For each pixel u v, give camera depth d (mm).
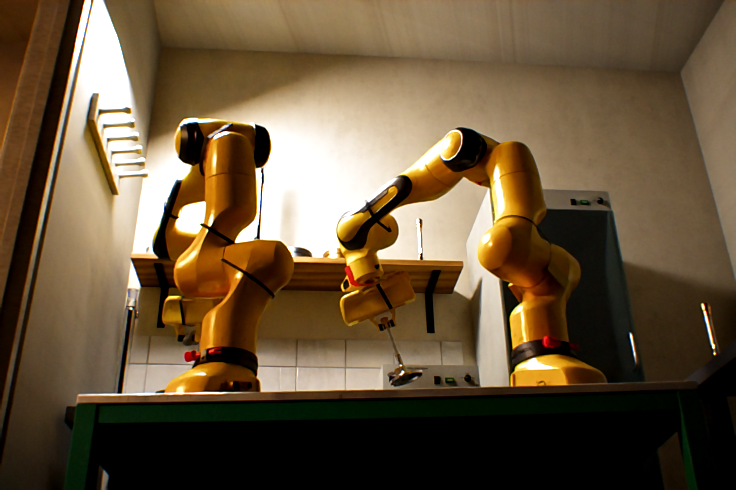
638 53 3185
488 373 2414
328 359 2543
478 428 1509
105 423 1332
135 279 2625
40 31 1933
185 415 1336
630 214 2919
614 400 1334
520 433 1545
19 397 1588
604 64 3240
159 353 2504
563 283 1634
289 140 2947
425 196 2013
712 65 3019
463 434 1542
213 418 1332
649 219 2916
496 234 1611
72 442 1314
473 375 2246
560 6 2959
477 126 3053
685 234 2898
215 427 1354
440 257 2763
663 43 3135
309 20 3003
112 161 2262
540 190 1740
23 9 2918
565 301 1626
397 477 2360
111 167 2252
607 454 1654
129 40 2517
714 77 3003
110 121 2302
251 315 1604
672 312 2737
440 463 1653
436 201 2873
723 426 1800
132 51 2568
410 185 1996
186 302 2190
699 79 3119
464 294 2702
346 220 2076
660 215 2928
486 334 2455
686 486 2446
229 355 1532
